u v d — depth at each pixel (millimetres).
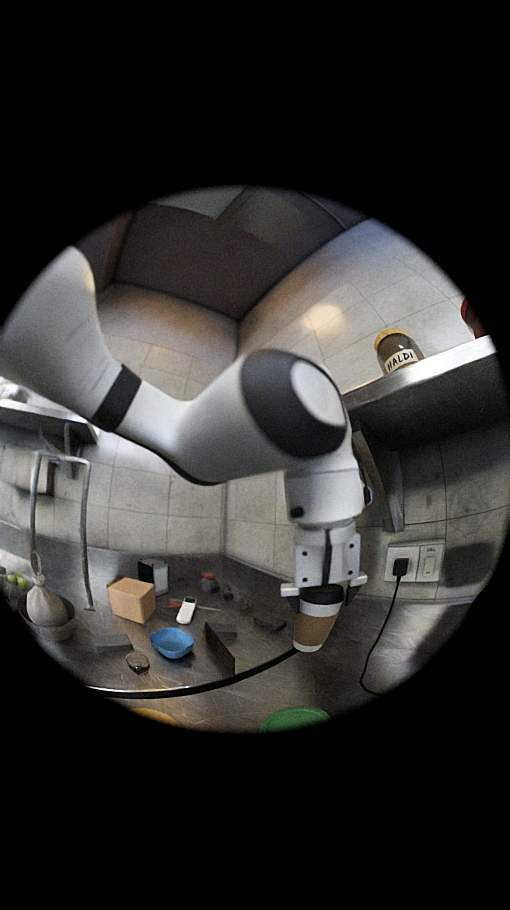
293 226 359
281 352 110
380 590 309
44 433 541
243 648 319
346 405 233
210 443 138
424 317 246
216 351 1238
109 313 787
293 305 816
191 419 153
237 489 983
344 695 91
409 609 202
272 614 516
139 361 900
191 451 163
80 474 645
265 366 102
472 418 148
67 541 533
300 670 210
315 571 170
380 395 187
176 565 791
